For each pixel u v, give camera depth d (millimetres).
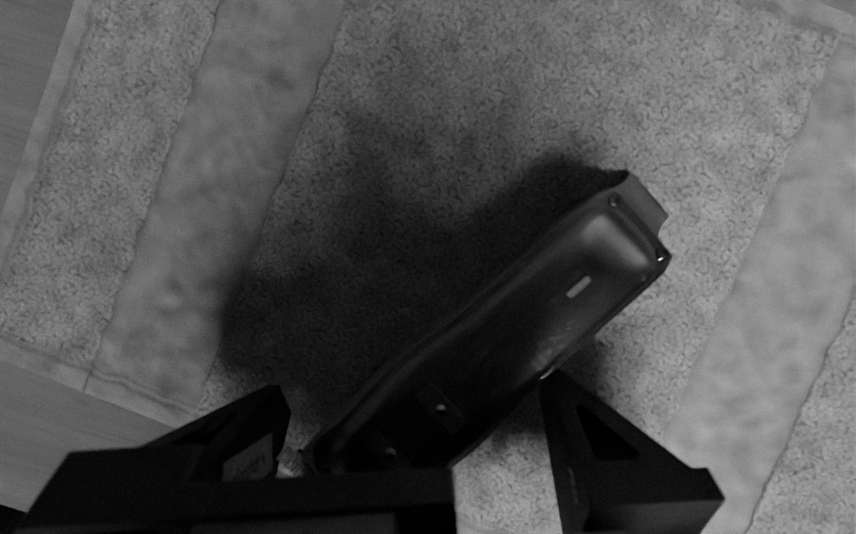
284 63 150
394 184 151
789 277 151
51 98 153
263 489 85
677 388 154
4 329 158
